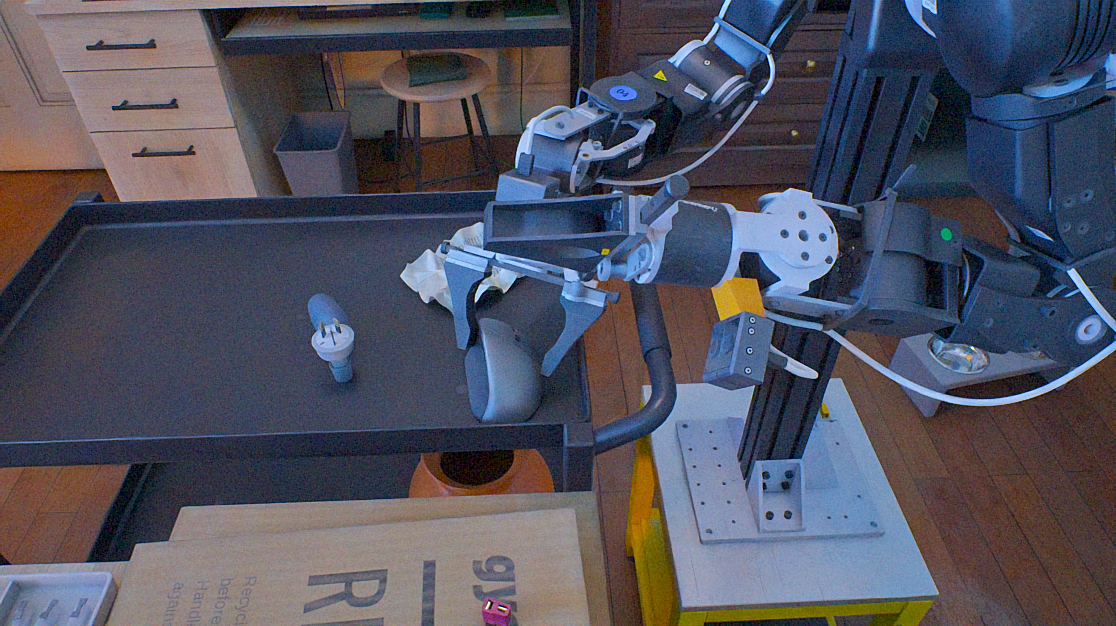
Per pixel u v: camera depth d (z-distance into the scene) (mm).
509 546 474
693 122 724
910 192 2394
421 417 692
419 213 943
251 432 637
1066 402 1738
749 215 455
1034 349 489
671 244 447
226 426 686
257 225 934
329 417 693
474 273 699
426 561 466
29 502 1555
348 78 2607
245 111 2046
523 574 459
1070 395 1755
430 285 824
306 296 827
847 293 495
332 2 1761
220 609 444
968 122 493
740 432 1012
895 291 475
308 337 776
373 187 2489
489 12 1941
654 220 423
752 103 754
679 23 2064
